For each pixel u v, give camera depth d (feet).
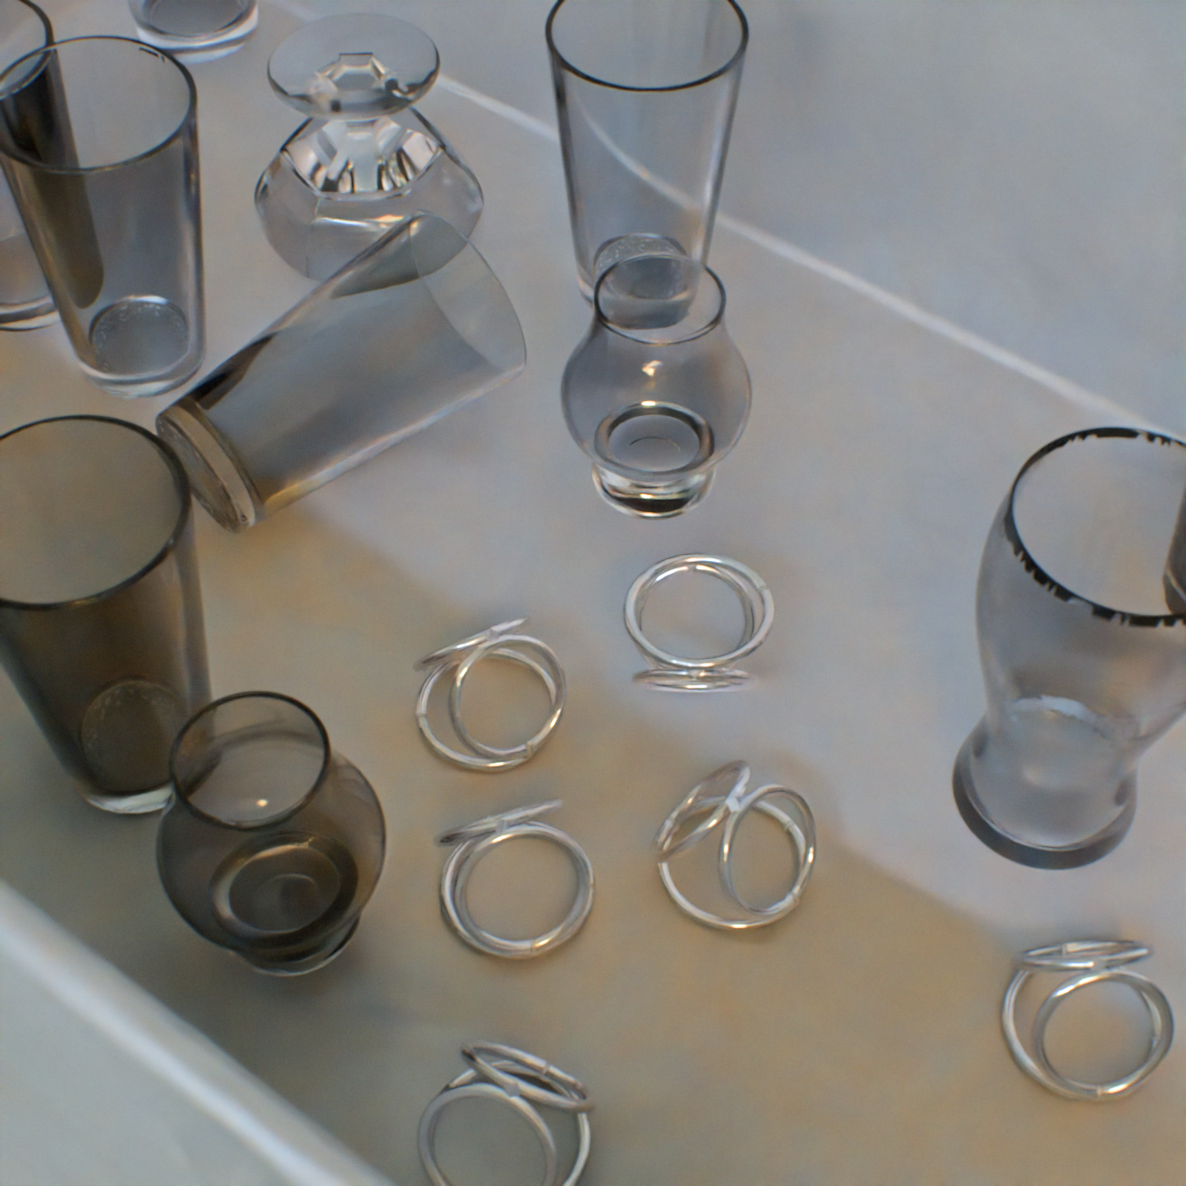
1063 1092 2.250
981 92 2.697
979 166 2.787
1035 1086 2.269
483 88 3.363
